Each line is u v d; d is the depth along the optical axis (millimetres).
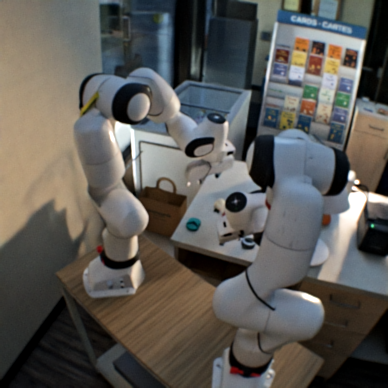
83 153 822
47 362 1766
